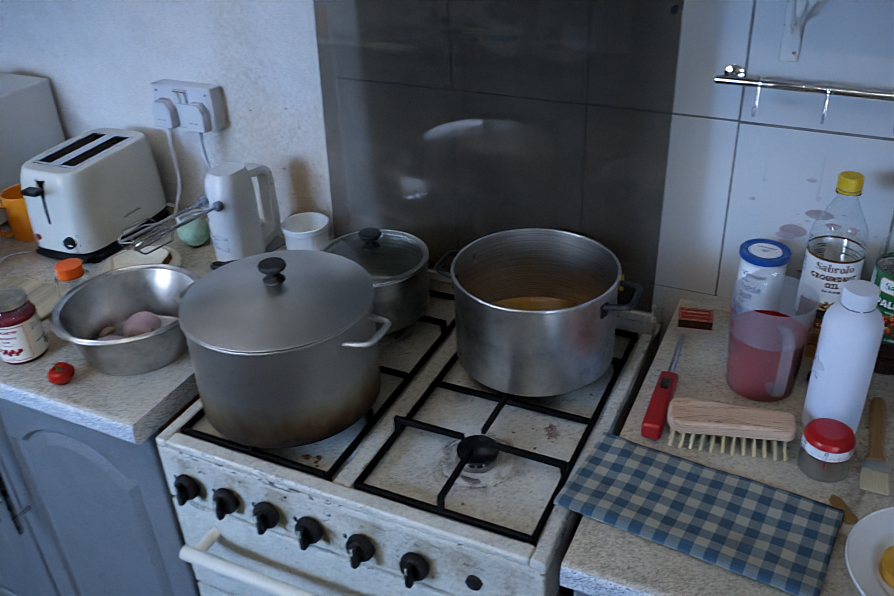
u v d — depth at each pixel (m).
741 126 1.259
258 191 1.736
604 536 1.014
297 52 1.530
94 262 1.646
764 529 1.006
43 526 1.597
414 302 1.393
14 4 1.772
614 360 1.308
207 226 1.670
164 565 1.480
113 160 1.627
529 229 1.359
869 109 1.171
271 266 1.152
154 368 1.333
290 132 1.627
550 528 1.060
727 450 1.130
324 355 1.110
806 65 1.179
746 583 0.946
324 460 1.204
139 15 1.643
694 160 1.315
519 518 1.095
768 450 1.126
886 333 1.211
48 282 1.592
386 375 1.367
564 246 1.359
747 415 1.113
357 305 1.149
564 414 1.241
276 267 1.149
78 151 1.642
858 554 0.949
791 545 0.980
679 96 1.276
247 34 1.557
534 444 1.213
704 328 1.367
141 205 1.711
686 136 1.302
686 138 1.303
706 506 1.041
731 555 0.965
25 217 1.708
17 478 1.545
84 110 1.838
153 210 1.746
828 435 1.054
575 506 1.041
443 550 1.079
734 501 1.045
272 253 1.278
